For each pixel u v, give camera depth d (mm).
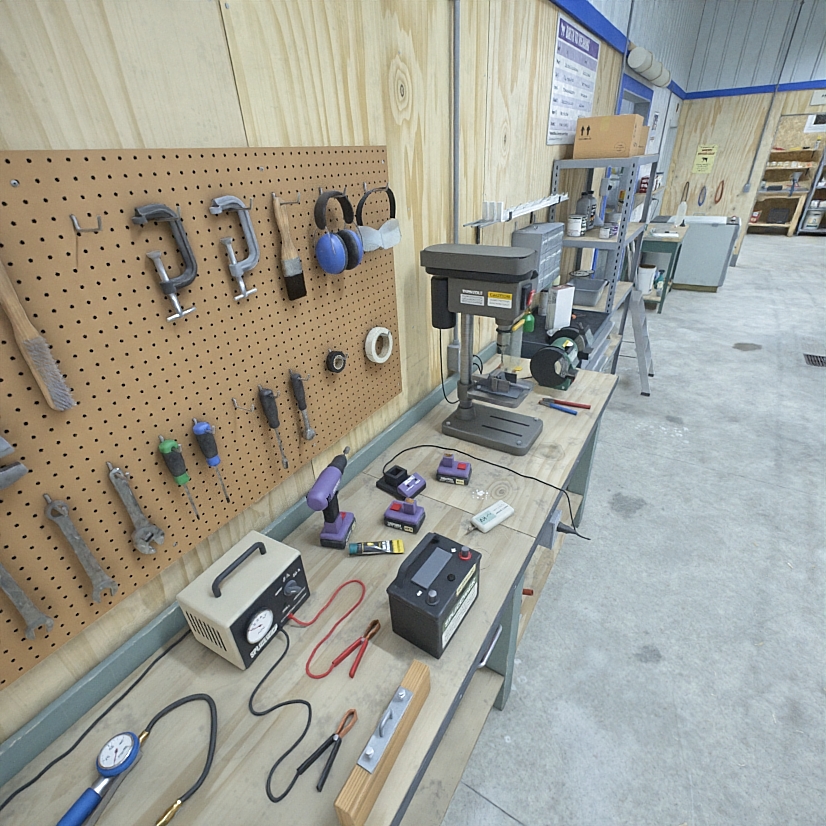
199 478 989
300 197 1044
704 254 6097
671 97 5855
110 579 843
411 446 1673
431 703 885
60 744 849
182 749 834
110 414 798
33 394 694
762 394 3710
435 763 1352
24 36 617
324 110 1087
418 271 1618
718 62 6535
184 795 760
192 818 745
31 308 667
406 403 1772
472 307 1481
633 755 1550
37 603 769
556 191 2606
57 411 727
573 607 2060
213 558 1120
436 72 1431
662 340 4824
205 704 902
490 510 1322
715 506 2593
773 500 2616
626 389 3886
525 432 1651
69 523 764
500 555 1203
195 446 961
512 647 1537
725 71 6538
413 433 1751
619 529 2468
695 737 1589
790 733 1588
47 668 841
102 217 717
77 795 779
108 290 749
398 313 1572
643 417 3474
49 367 686
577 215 2749
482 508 1365
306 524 1337
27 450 705
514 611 1405
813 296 5938
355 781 710
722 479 2797
